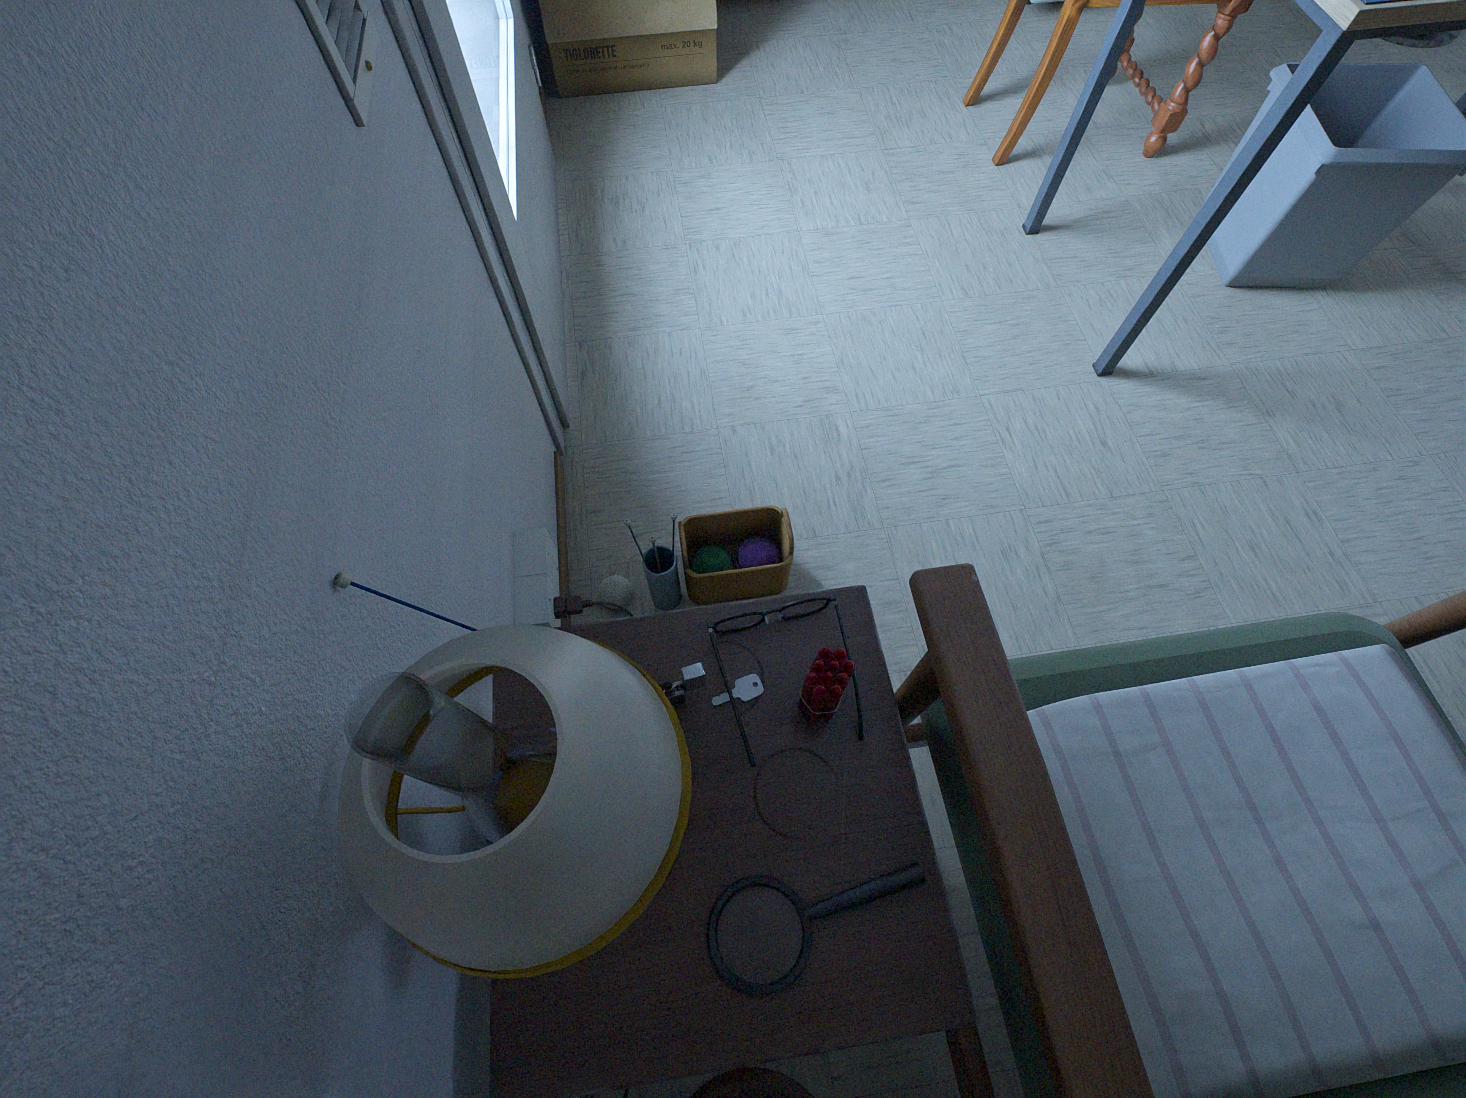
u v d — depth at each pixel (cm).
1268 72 208.8
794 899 58.6
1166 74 208.7
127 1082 26.3
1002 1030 100.6
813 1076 98.3
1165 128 182.1
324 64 56.1
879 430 149.5
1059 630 128.4
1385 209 145.6
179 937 29.6
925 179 187.4
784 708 67.0
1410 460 145.0
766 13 225.8
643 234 178.2
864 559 135.4
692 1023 55.5
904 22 222.8
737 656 69.4
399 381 62.9
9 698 23.8
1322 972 65.1
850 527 138.6
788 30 221.2
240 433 38.5
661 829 36.9
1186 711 76.5
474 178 97.2
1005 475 144.0
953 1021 55.4
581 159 192.2
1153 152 188.6
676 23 187.6
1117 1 156.9
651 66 201.2
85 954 25.3
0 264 25.6
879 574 133.9
